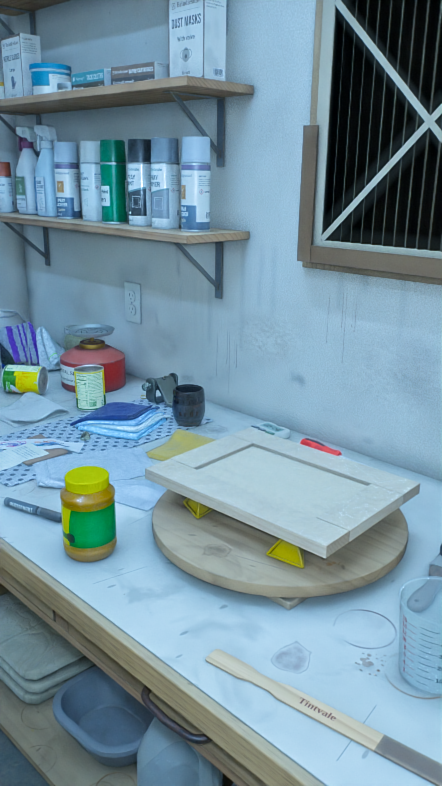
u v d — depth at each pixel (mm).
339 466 1143
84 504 1004
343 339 1449
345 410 1484
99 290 2049
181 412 1580
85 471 1045
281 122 1446
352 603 955
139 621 909
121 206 1704
